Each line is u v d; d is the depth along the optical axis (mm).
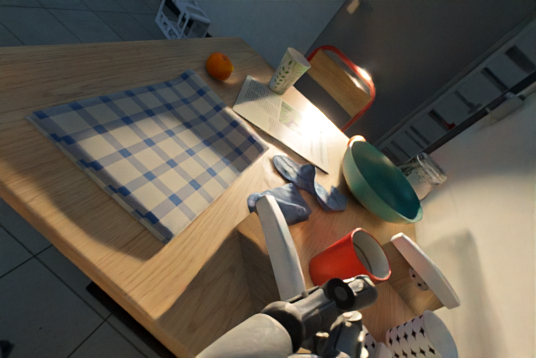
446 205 785
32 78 355
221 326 305
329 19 1995
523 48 2804
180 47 625
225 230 388
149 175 361
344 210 597
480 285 520
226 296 330
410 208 709
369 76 1869
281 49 2225
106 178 323
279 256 305
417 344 396
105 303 860
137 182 343
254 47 2306
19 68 353
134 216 320
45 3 1567
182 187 381
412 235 742
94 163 325
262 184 499
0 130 294
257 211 364
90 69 423
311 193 571
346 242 386
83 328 817
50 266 860
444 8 1561
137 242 307
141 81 476
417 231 803
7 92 324
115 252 288
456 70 1676
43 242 887
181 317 287
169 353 878
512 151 732
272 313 100
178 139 434
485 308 481
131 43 526
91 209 300
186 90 520
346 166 636
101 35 1685
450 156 975
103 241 287
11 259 816
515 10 1459
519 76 2919
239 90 666
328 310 108
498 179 695
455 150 979
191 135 458
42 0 1567
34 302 789
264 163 542
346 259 376
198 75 597
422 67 1733
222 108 535
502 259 524
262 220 340
